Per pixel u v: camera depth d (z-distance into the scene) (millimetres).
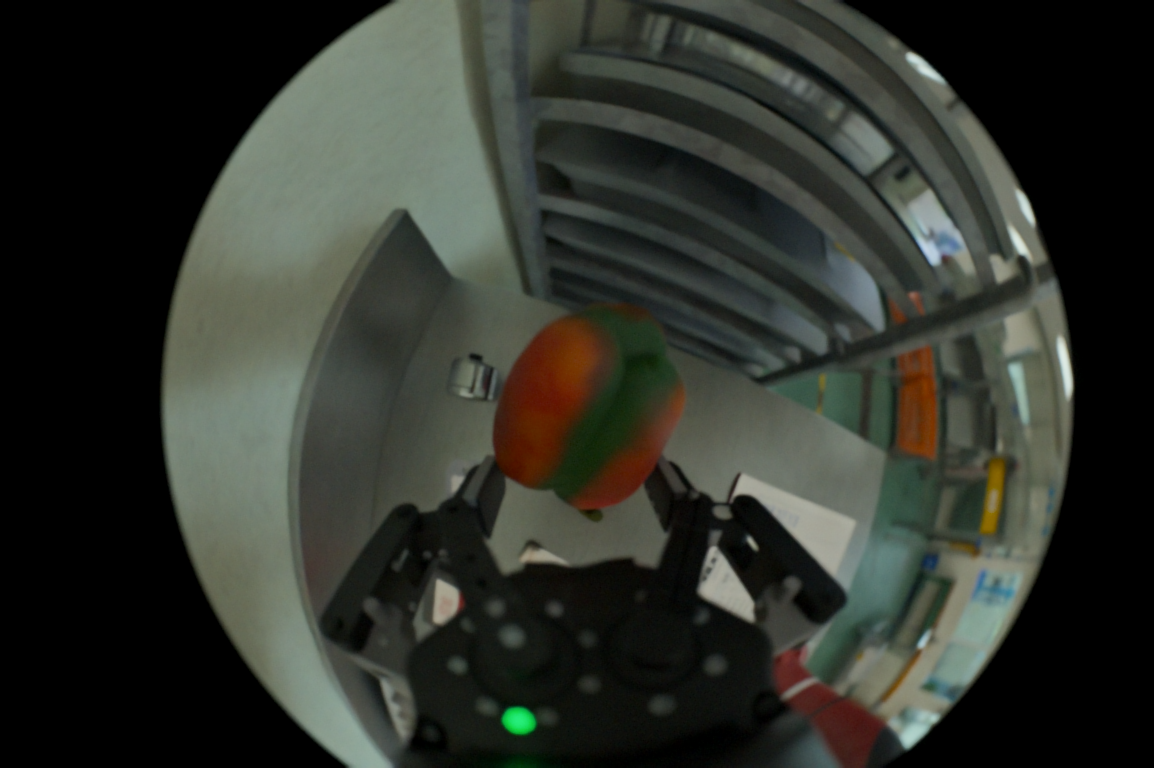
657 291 473
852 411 1366
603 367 68
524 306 259
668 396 78
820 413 1301
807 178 160
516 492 233
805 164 144
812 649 250
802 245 269
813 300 335
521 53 71
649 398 76
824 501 285
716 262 319
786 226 270
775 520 73
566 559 230
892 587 1310
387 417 213
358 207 97
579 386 68
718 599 240
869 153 2188
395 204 133
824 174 141
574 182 277
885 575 1295
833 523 278
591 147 240
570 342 68
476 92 111
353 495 165
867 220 155
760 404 285
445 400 233
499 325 252
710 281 403
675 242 310
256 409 56
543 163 332
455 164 169
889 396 1500
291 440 95
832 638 1120
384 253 137
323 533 114
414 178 134
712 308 487
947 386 2015
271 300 54
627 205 304
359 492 175
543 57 125
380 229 127
